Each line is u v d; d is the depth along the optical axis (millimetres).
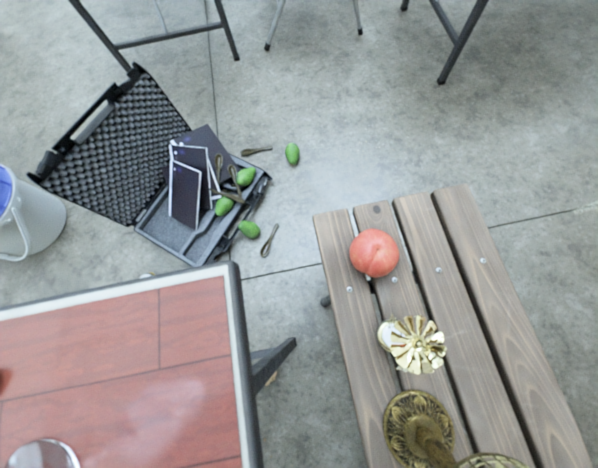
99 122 725
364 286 486
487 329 453
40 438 191
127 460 183
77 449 187
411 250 504
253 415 194
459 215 518
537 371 424
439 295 472
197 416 189
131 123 810
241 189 1014
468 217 515
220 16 1073
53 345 212
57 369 206
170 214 997
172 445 184
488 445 397
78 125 685
